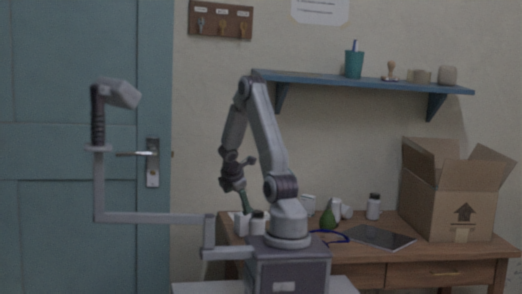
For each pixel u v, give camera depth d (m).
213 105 2.401
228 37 2.347
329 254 1.800
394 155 2.728
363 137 2.654
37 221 2.188
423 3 2.573
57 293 2.286
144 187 2.293
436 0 2.588
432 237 2.439
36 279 2.243
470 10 2.654
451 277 2.443
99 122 1.547
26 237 2.188
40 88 2.071
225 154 2.011
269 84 2.452
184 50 2.306
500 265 2.501
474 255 2.406
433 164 2.360
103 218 1.617
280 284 1.770
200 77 2.354
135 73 2.174
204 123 2.408
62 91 2.100
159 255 2.388
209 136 2.430
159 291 2.429
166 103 2.237
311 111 2.542
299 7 2.404
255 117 1.846
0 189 2.104
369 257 2.249
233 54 2.371
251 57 2.398
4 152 2.076
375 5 2.506
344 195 2.701
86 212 2.245
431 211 2.416
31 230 2.188
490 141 2.876
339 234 2.269
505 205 3.008
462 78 2.734
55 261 2.251
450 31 2.650
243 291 2.028
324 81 2.345
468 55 2.712
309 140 2.575
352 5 2.474
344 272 2.277
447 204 2.418
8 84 2.023
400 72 2.626
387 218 2.670
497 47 2.749
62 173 2.168
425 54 2.642
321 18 2.445
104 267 2.327
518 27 2.756
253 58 2.401
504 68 2.791
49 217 2.200
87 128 2.158
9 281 2.200
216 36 2.331
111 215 1.622
